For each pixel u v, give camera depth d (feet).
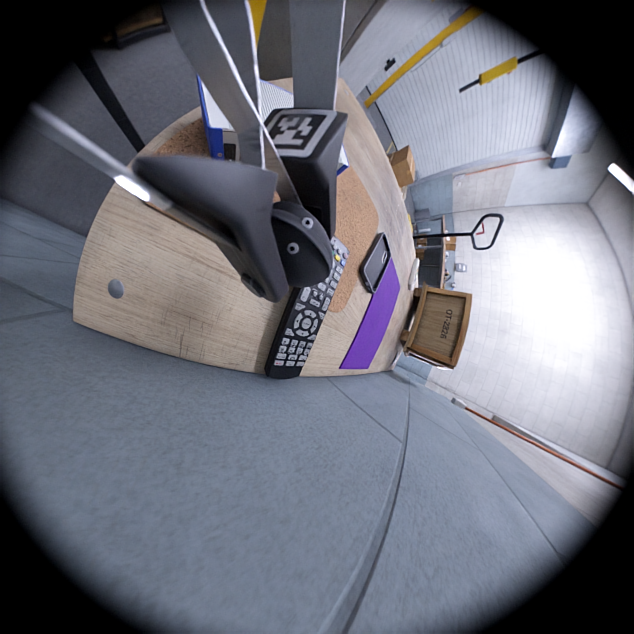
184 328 0.248
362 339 0.856
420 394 1.176
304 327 0.421
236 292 0.323
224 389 0.277
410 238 1.204
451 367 1.148
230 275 0.297
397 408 0.593
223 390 0.271
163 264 0.170
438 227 6.050
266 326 0.415
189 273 0.223
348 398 0.564
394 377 1.792
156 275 0.165
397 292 1.134
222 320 0.318
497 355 2.207
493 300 2.754
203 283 0.256
